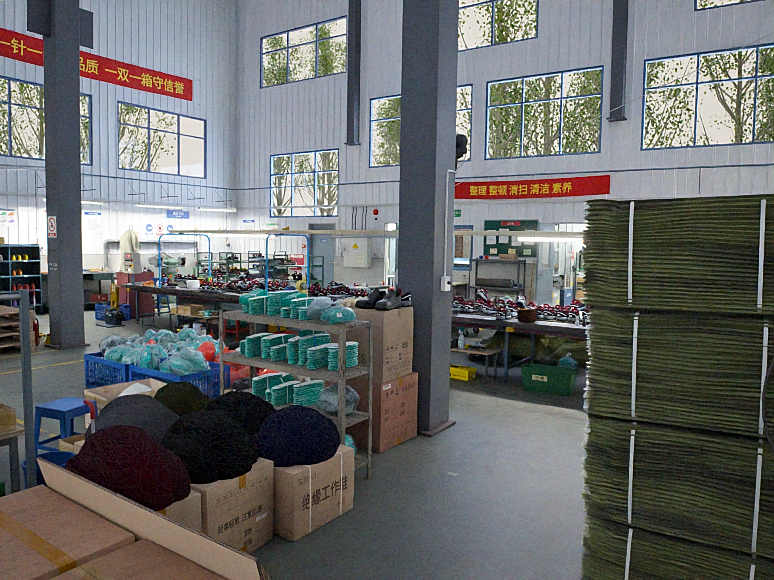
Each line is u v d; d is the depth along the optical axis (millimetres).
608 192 10801
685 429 2281
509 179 11896
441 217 4822
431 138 4696
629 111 10526
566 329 6096
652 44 10234
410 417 4746
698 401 2220
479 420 5284
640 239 2274
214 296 9183
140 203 13191
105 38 12929
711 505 2196
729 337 2139
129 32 13403
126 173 13595
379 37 13444
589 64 10852
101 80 12879
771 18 9206
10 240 11557
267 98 15541
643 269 2278
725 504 2176
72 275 8298
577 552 3019
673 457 2267
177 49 14518
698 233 2145
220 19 15566
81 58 12467
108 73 12997
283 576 2763
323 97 14472
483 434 4897
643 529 2381
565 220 11307
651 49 10249
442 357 4988
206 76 15298
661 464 2300
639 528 2389
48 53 7991
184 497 2548
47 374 6688
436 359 4900
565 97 11186
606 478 2426
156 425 3182
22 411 5250
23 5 11436
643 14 10282
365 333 4443
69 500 1942
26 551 1614
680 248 2200
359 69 13743
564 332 6390
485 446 4607
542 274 10814
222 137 15898
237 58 16095
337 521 3328
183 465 2615
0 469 3925
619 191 10713
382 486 3821
